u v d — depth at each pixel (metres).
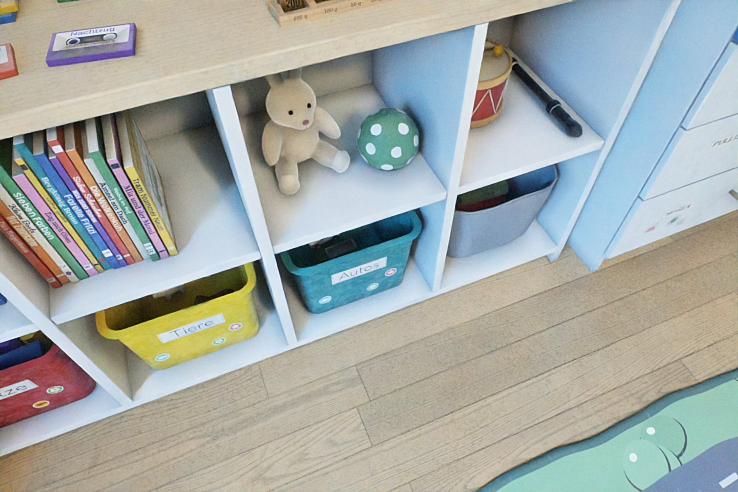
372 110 1.139
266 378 1.214
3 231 0.739
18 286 0.755
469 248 1.262
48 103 0.574
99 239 0.821
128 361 1.166
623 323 1.292
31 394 1.017
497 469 1.085
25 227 0.749
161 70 0.610
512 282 1.371
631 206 1.179
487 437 1.125
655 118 1.035
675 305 1.322
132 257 0.879
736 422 1.134
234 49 0.635
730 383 1.186
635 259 1.412
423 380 1.206
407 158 0.961
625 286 1.359
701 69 0.910
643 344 1.256
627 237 1.258
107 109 0.601
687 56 0.928
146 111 1.038
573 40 1.067
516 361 1.233
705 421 1.134
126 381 1.108
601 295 1.343
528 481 1.062
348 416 1.157
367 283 1.203
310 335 1.201
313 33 0.655
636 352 1.244
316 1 0.680
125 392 1.078
